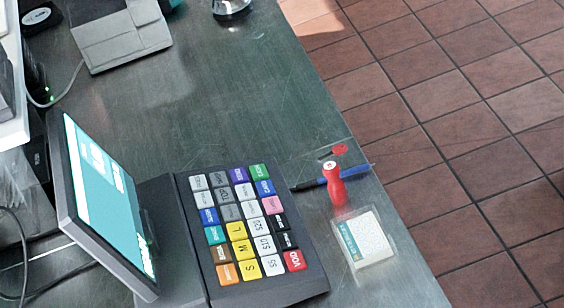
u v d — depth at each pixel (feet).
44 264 5.254
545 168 9.308
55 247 5.338
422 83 10.828
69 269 5.168
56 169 4.365
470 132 9.985
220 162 5.523
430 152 9.915
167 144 5.792
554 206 8.906
